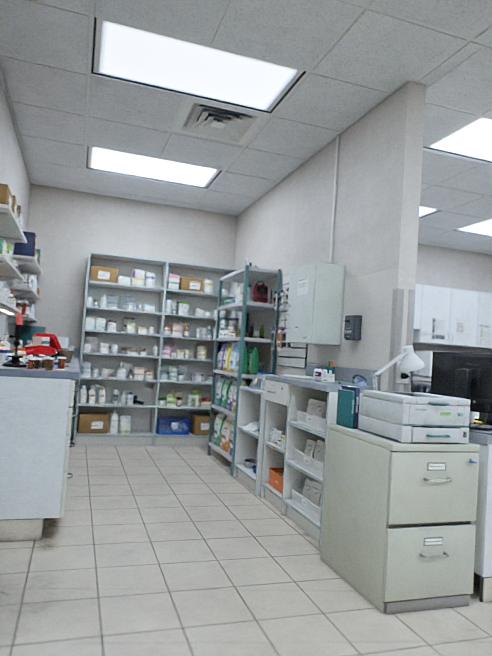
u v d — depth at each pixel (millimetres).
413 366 2791
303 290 3630
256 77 3121
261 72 3062
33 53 3001
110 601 2143
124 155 4548
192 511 3411
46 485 2772
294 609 2180
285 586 2392
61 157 4669
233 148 4198
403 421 2246
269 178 4854
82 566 2460
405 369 2811
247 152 4261
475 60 2779
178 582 2359
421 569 2240
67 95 3485
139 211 5885
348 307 3492
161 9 2535
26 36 2837
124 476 4203
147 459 4898
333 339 3532
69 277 5630
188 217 6062
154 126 3882
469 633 2079
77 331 5642
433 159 4148
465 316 6882
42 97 3538
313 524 3010
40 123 3965
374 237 3248
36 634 1867
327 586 2422
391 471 2208
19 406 2740
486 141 3784
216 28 2662
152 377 5869
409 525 2253
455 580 2295
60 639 1845
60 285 5599
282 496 3462
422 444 2261
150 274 5624
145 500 3585
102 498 3564
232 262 6219
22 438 2741
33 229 5527
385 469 2247
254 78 3134
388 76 2992
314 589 2381
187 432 5718
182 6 2502
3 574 2323
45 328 5242
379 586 2221
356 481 2463
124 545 2753
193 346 6026
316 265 3505
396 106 3128
